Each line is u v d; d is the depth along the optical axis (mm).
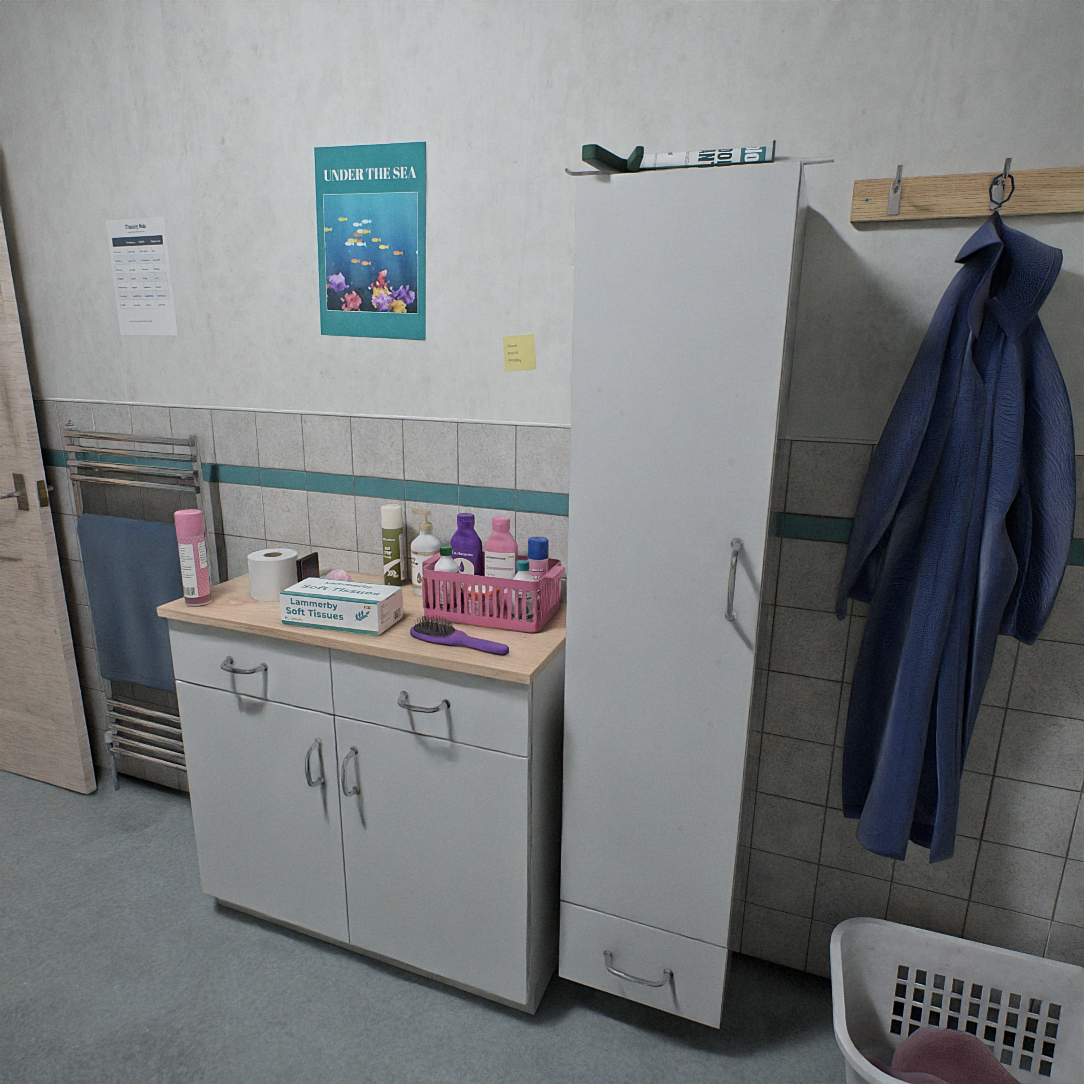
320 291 1753
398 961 1704
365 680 1480
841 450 1415
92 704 2436
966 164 1242
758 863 1688
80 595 2327
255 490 1966
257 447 1931
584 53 1418
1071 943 1478
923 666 1330
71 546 2287
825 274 1358
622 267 1171
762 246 1091
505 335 1612
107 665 2166
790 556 1497
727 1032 1557
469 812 1464
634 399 1215
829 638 1508
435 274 1638
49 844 2111
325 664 1509
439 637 1441
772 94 1320
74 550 2287
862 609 1471
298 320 1797
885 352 1353
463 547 1632
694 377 1171
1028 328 1203
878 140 1279
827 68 1281
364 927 1653
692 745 1326
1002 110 1208
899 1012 1611
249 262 1808
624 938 1483
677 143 1396
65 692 2250
